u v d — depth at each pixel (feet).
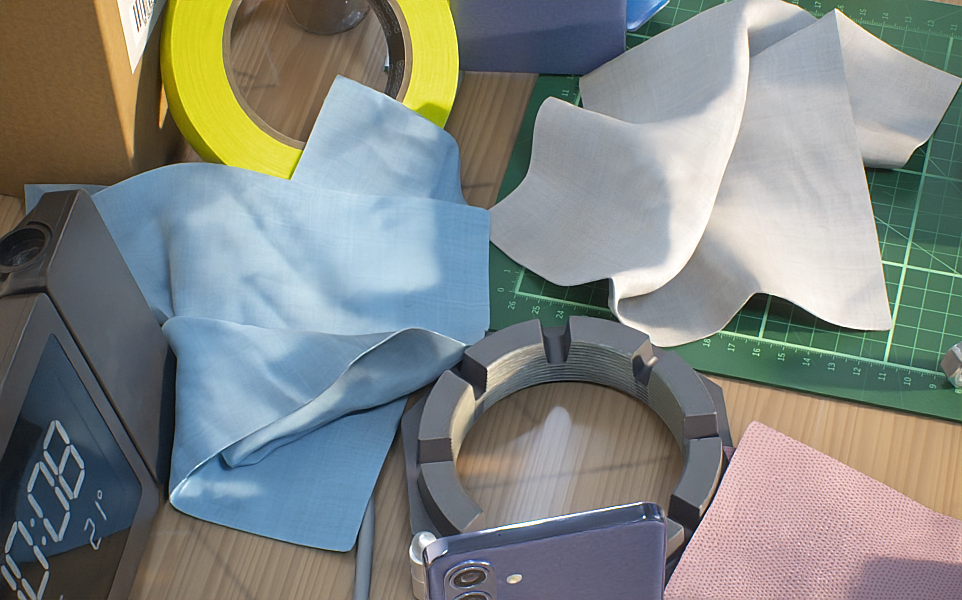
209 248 3.227
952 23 3.569
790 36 3.436
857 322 3.231
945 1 3.605
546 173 3.372
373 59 3.570
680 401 3.074
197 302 3.204
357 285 3.250
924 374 3.195
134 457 3.026
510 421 3.179
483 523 3.006
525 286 3.302
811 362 3.212
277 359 3.113
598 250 3.283
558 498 3.106
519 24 3.440
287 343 3.124
